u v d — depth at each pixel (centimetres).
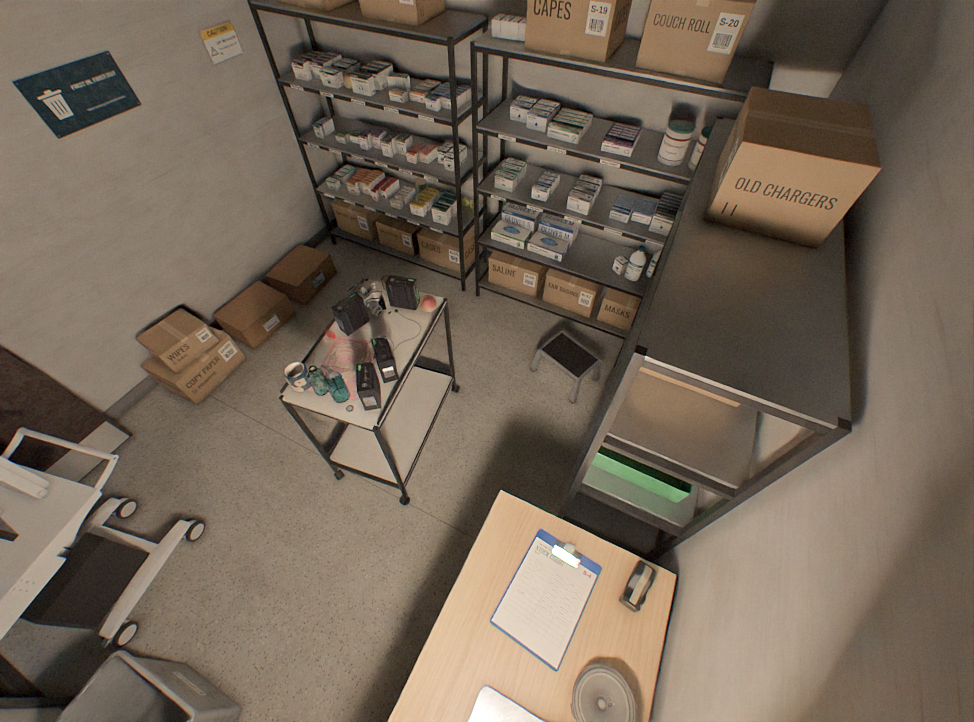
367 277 346.0
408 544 222.1
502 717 111.6
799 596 76.1
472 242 323.7
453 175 267.5
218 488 239.1
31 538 153.0
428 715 113.1
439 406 248.6
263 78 272.2
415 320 202.1
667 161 204.4
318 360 187.3
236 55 252.0
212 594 207.2
